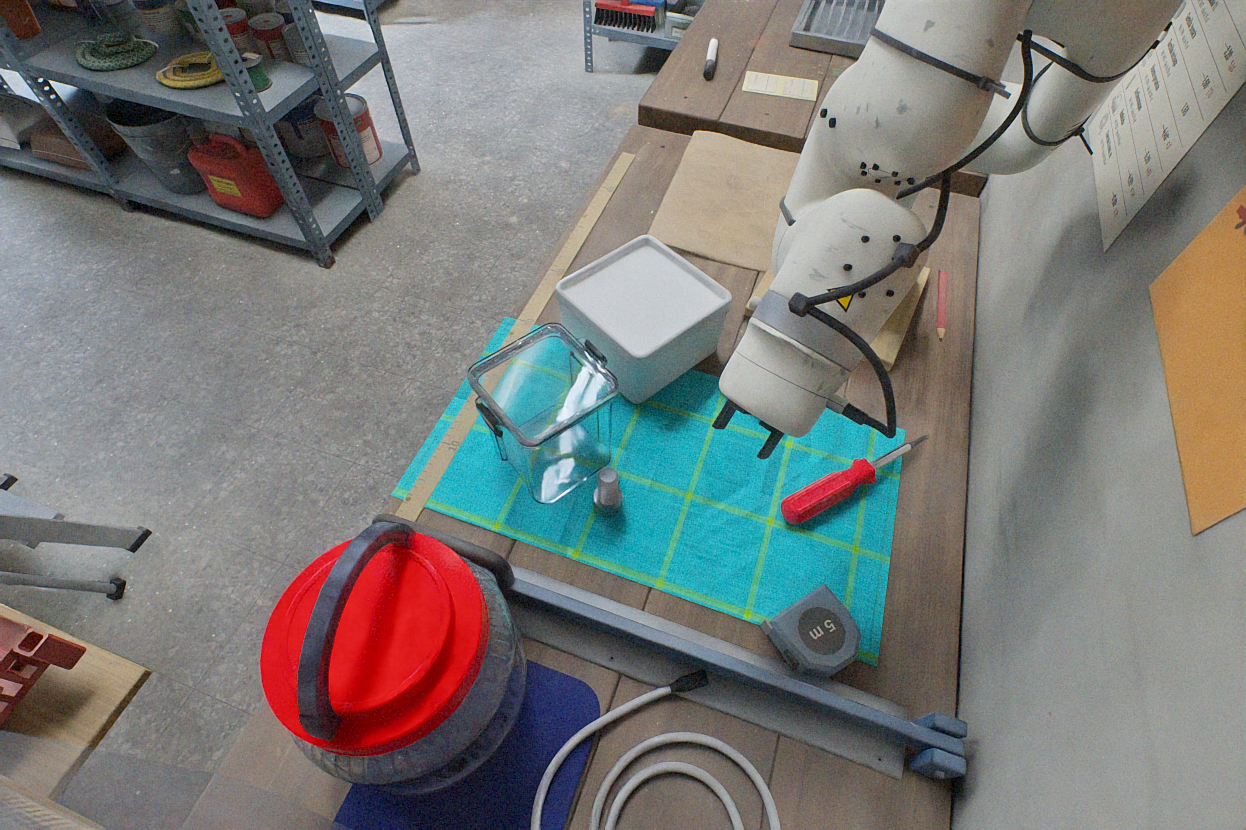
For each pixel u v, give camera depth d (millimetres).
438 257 2138
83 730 851
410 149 2320
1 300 1986
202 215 2104
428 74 2832
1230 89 436
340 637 391
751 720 545
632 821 502
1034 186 766
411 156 2337
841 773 524
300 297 2018
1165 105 516
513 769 517
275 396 1791
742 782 519
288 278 2066
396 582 412
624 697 554
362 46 2032
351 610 401
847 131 395
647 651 573
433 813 498
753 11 1292
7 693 809
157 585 1472
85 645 915
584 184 2387
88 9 1937
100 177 2195
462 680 392
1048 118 518
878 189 450
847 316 388
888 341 778
